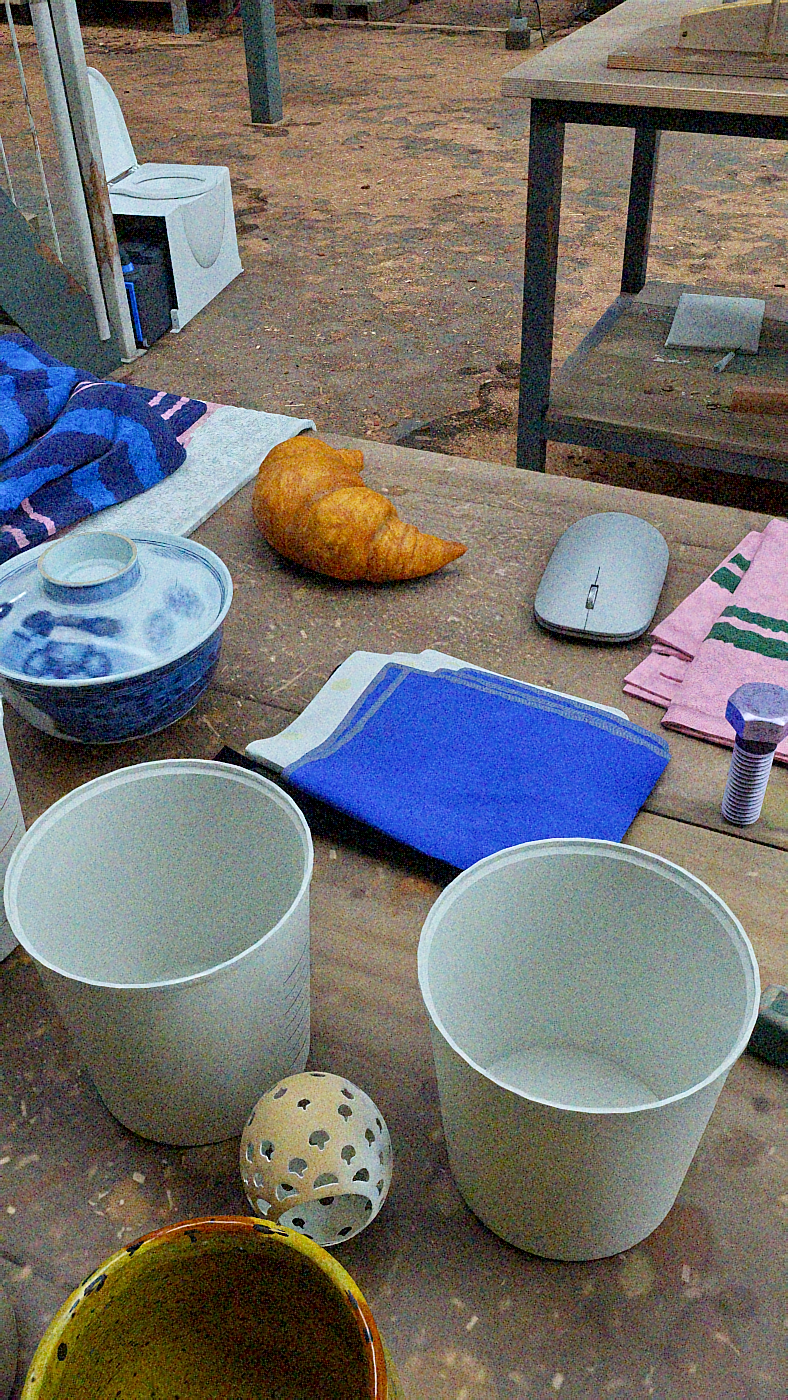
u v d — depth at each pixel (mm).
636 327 2426
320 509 598
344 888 457
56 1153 373
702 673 534
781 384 2195
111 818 377
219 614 506
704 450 2052
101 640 476
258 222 3806
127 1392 294
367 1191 318
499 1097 288
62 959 372
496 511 675
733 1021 315
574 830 457
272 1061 360
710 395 2167
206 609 503
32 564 524
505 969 367
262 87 4686
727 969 322
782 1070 389
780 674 528
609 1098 380
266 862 386
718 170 4106
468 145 4457
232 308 3225
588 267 3389
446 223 3739
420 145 4477
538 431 2166
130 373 2899
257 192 4062
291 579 627
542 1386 316
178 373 2898
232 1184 363
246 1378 305
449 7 6822
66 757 521
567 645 574
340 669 559
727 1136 371
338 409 2713
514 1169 310
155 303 3011
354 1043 402
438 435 2596
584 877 349
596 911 356
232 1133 372
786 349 2318
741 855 463
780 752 498
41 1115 384
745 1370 317
